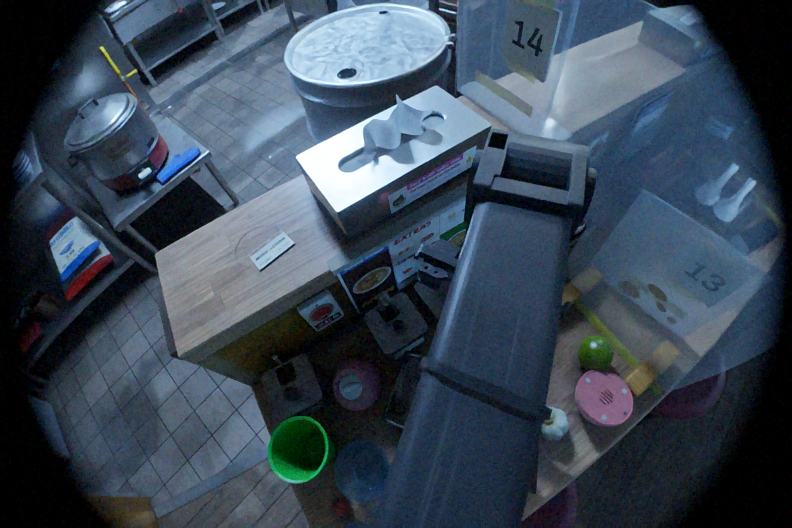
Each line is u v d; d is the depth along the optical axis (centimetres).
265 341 50.4
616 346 55.0
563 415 47.9
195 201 210.5
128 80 166.0
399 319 55.1
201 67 303.9
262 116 247.7
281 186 54.1
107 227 181.4
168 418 143.6
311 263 46.1
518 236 16.9
